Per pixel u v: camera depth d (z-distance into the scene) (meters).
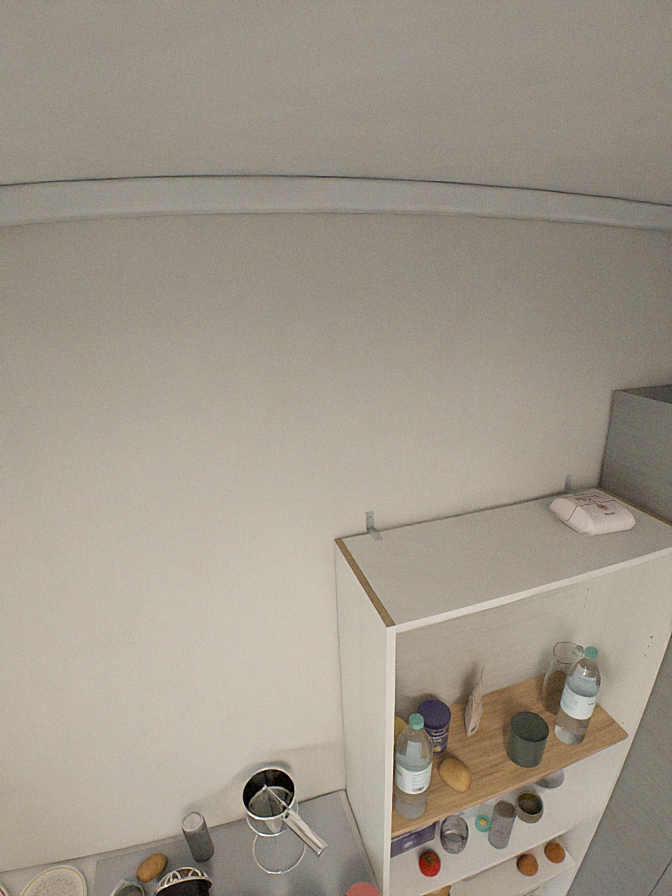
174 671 1.074
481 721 1.300
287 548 1.052
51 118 0.430
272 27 0.311
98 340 0.795
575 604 1.384
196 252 0.796
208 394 0.886
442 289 0.955
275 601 1.091
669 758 1.101
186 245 0.787
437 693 1.344
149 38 0.310
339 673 1.231
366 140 0.589
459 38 0.333
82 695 1.022
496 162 0.701
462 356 1.022
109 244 0.750
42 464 0.834
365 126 0.536
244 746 1.224
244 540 1.013
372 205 0.807
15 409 0.789
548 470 1.211
